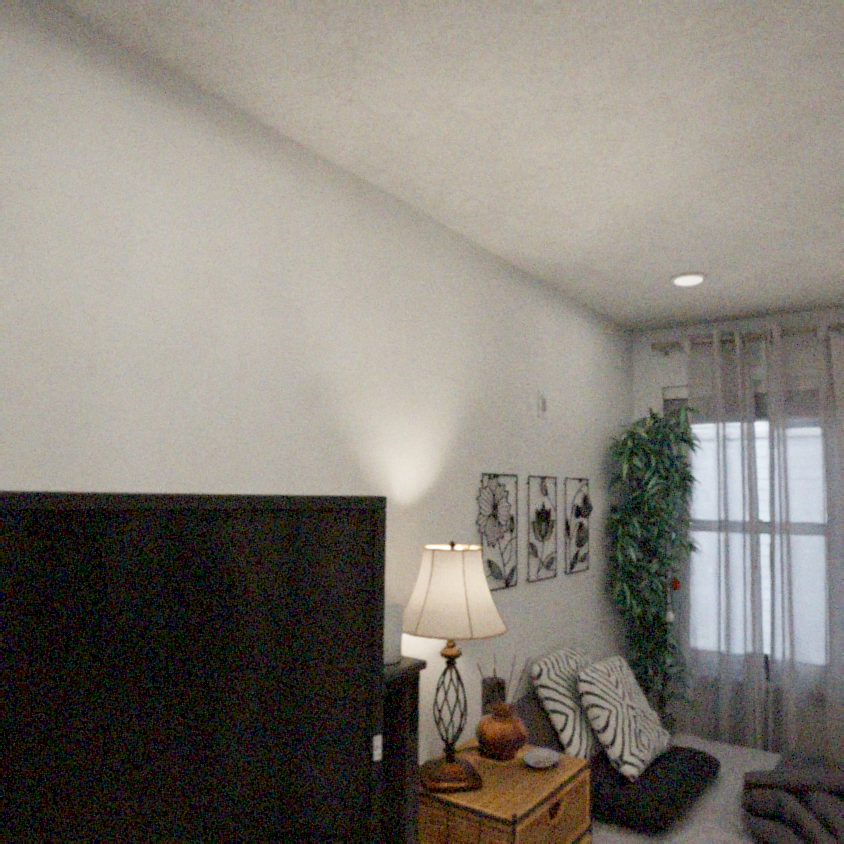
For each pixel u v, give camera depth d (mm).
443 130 1663
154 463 1361
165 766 652
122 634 635
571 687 2523
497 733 1810
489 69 1412
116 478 1293
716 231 2265
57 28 1228
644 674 3288
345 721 796
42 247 1196
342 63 1398
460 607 1772
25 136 1177
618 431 3496
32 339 1176
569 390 3020
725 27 1253
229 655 706
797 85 1426
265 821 718
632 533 3166
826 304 3092
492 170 1871
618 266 2648
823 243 2339
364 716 814
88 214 1269
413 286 2107
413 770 1337
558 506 2872
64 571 605
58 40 1229
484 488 2370
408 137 1700
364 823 803
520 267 2686
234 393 1533
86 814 600
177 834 654
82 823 597
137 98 1362
